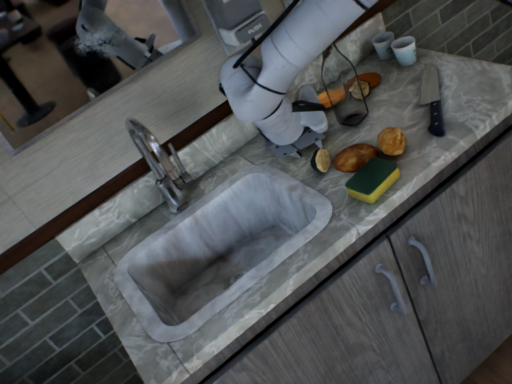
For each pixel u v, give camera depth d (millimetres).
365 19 1507
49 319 1344
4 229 1211
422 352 1358
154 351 1000
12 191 1191
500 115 1155
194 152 1367
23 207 1216
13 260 1238
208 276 1313
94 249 1319
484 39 1788
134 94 1256
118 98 1240
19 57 1089
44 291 1313
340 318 1151
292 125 955
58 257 1301
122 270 1216
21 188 1199
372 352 1251
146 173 1326
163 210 1345
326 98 1405
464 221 1256
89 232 1297
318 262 1030
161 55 1236
